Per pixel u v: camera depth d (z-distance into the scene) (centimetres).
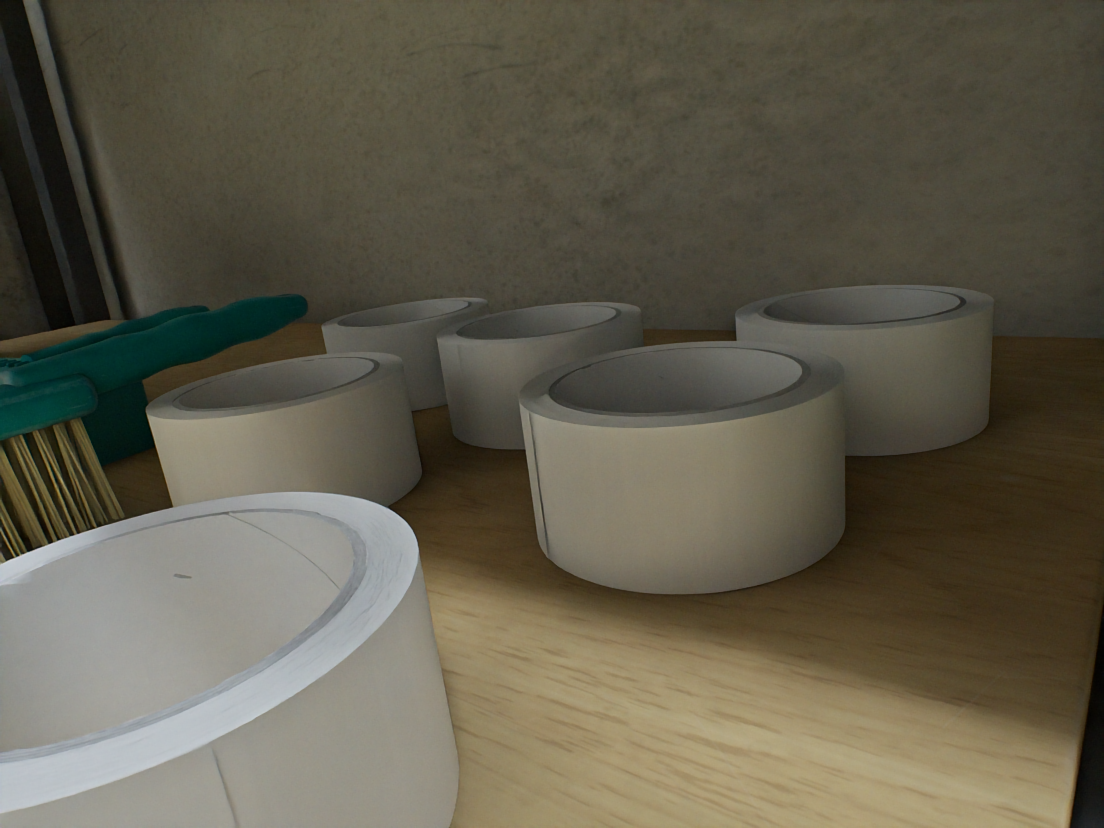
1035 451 27.1
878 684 16.4
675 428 19.4
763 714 15.9
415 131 71.8
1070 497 23.5
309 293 89.8
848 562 21.4
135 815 9.3
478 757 15.7
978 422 29.2
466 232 71.7
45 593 15.6
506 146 65.9
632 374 27.8
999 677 16.1
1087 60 40.5
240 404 33.7
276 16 78.8
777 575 20.9
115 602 16.7
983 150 44.7
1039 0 40.9
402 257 78.2
